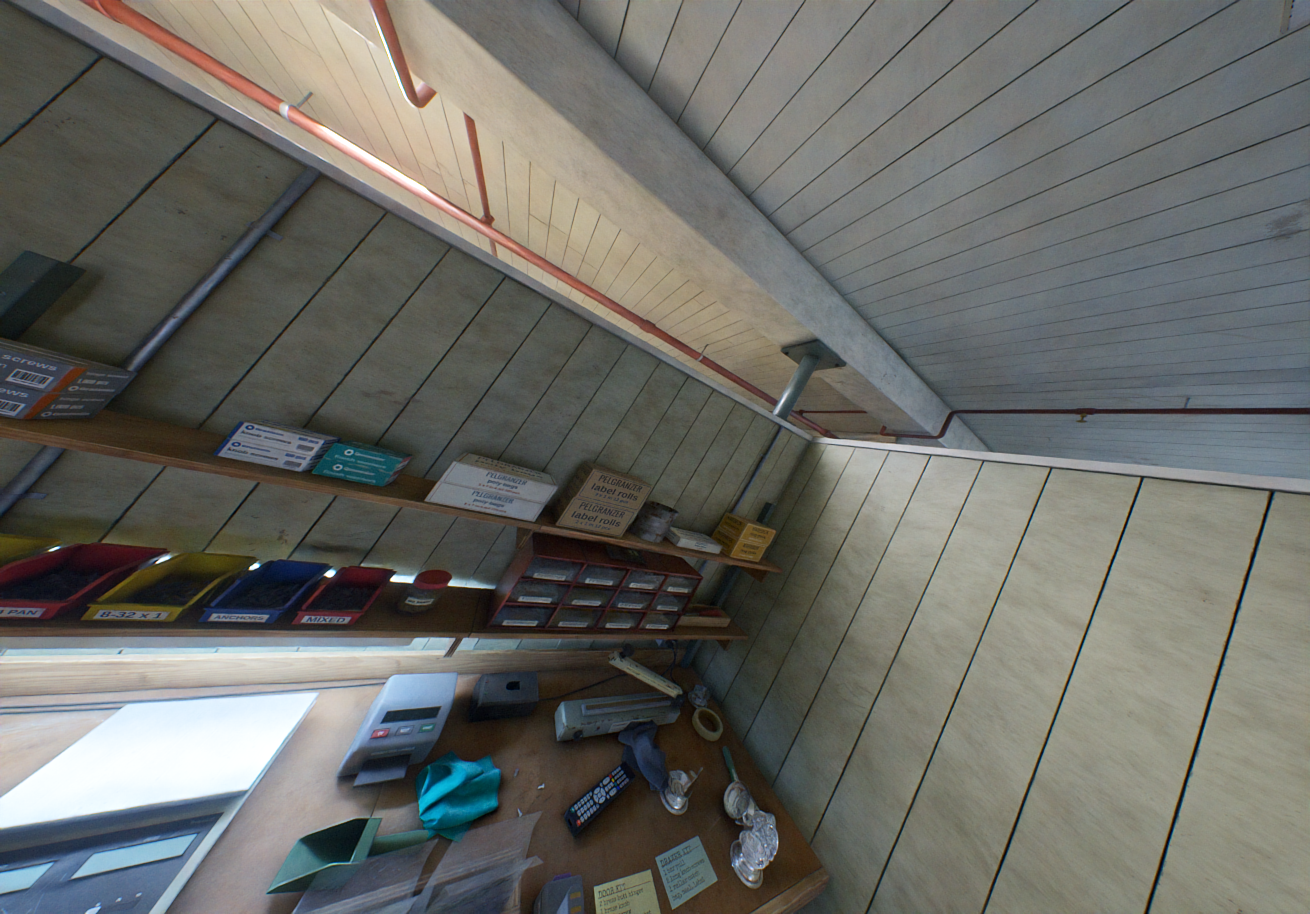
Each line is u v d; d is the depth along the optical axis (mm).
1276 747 476
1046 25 551
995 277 1044
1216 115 581
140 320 574
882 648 897
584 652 1060
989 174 781
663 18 709
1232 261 785
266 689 685
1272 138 585
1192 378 1168
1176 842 493
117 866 401
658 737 906
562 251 1800
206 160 581
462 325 803
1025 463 867
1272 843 447
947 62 629
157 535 622
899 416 1876
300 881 444
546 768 723
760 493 1419
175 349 598
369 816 549
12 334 495
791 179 960
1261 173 630
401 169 1571
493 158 1291
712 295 1310
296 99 1348
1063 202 786
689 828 703
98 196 536
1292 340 918
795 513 1375
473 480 676
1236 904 444
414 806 582
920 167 817
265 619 558
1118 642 622
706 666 1301
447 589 830
